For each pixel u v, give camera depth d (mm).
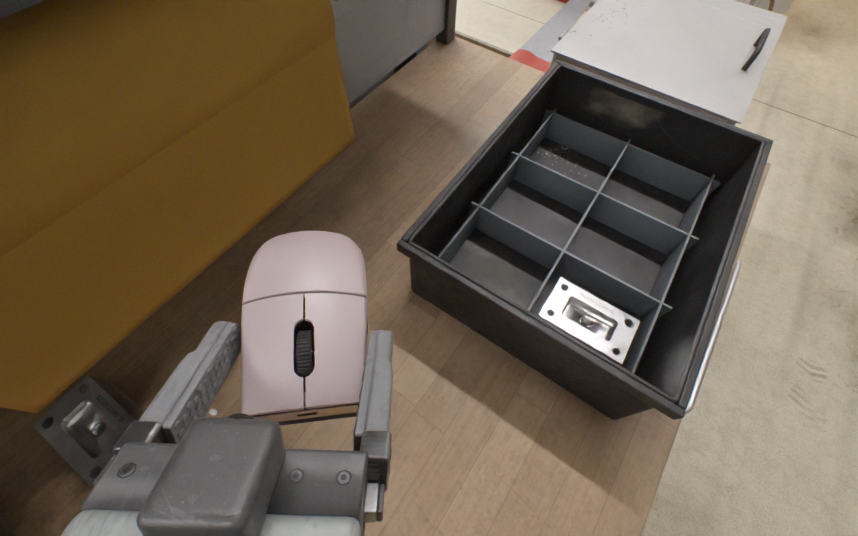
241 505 92
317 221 560
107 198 271
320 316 183
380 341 178
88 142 243
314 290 189
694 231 534
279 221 560
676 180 565
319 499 111
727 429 1228
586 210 527
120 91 248
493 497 386
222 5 279
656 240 521
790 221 1651
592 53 764
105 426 394
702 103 688
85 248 277
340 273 200
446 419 423
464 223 494
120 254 301
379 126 664
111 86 244
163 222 317
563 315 455
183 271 361
